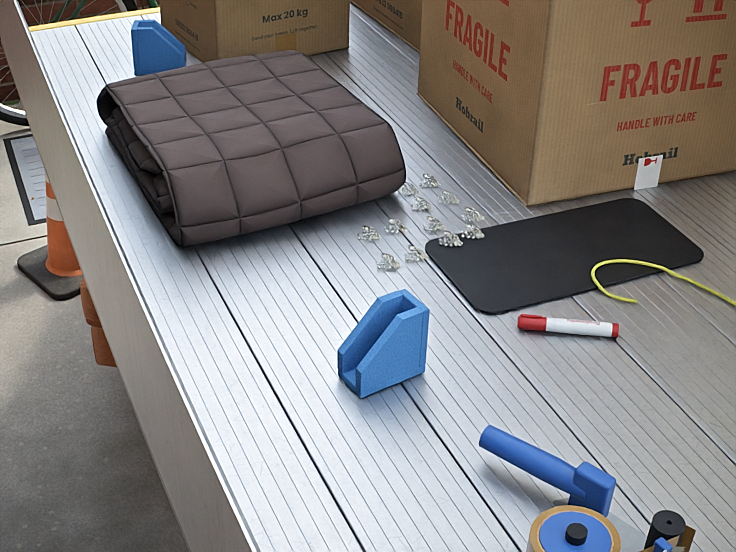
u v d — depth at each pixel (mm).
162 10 2281
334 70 2144
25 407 2594
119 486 2384
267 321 1445
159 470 1202
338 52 2225
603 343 1421
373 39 2291
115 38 2273
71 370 2718
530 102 1630
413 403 1314
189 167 1558
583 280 1533
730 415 1301
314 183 1617
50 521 2287
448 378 1354
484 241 1613
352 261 1568
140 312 1071
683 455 1241
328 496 1180
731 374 1368
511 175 1739
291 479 1201
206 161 1573
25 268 3060
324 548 1117
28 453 2461
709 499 1180
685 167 1783
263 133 1644
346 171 1636
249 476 1203
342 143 1645
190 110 1716
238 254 1579
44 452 2466
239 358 1378
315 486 1191
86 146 1856
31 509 2314
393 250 1596
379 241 1617
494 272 1545
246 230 1594
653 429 1280
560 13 1526
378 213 1685
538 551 1043
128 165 1700
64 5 3634
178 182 1541
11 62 2091
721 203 1741
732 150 1801
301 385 1337
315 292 1504
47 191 2930
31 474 2404
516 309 1481
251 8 2069
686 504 1176
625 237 1634
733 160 1815
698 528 1145
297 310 1465
